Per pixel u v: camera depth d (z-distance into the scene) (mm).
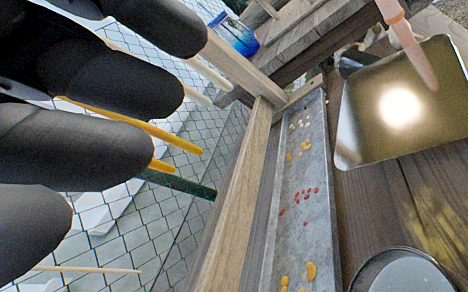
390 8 373
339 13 573
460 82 234
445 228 241
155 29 56
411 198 283
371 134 257
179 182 707
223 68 479
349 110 304
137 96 52
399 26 398
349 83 345
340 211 323
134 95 52
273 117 580
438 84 248
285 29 693
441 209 254
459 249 224
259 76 520
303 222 341
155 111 56
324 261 286
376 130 256
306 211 351
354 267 266
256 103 513
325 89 560
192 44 61
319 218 330
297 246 321
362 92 313
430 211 259
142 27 55
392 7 373
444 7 1848
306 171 408
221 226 306
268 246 335
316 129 470
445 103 228
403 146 224
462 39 406
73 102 224
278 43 673
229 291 276
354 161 246
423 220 257
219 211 484
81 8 53
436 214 254
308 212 348
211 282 266
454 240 230
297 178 409
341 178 359
